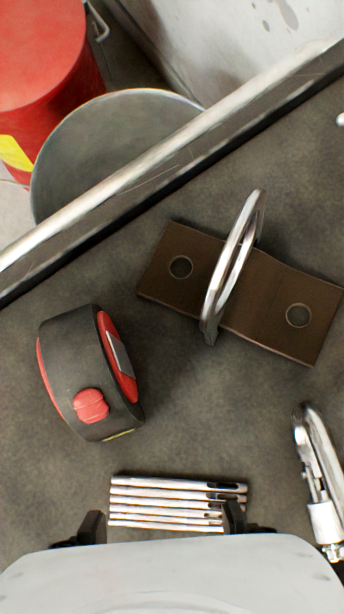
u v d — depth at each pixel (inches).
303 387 13.79
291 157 14.98
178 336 14.35
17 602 5.81
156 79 58.24
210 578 5.85
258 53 36.54
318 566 6.37
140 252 14.88
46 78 40.45
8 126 43.55
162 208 15.06
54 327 12.30
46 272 14.81
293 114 15.21
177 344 14.31
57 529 13.72
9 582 6.51
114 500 13.54
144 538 13.48
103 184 18.80
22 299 14.95
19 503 13.93
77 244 14.57
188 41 46.35
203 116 18.92
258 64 37.51
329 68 14.78
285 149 15.04
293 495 13.33
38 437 14.20
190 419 13.91
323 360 13.87
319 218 14.58
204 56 45.24
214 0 37.49
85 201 18.70
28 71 40.39
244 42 37.36
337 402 13.64
